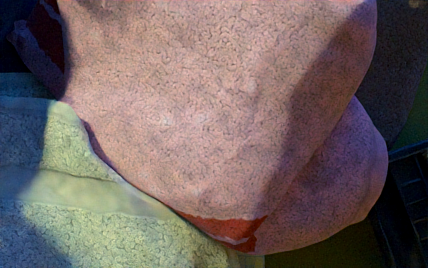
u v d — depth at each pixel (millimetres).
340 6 436
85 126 487
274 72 446
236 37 449
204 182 464
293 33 440
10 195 492
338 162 491
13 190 493
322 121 465
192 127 463
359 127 494
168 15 458
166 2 457
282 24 440
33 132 493
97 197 481
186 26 457
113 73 481
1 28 507
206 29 455
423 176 506
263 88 450
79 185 485
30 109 494
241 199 466
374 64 516
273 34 442
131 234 477
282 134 459
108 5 466
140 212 477
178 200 473
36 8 506
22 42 514
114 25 470
